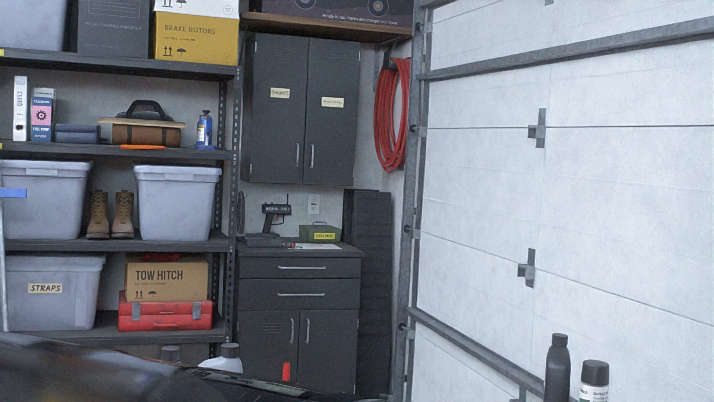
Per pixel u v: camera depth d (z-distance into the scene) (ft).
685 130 6.964
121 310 12.401
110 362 2.918
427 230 12.584
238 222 12.787
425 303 12.593
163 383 2.763
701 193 6.747
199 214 12.553
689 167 6.899
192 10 12.138
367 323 14.169
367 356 14.169
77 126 11.832
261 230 14.711
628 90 7.751
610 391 7.894
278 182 13.635
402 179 14.259
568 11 8.812
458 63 11.625
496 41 10.473
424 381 12.559
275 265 12.910
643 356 7.415
